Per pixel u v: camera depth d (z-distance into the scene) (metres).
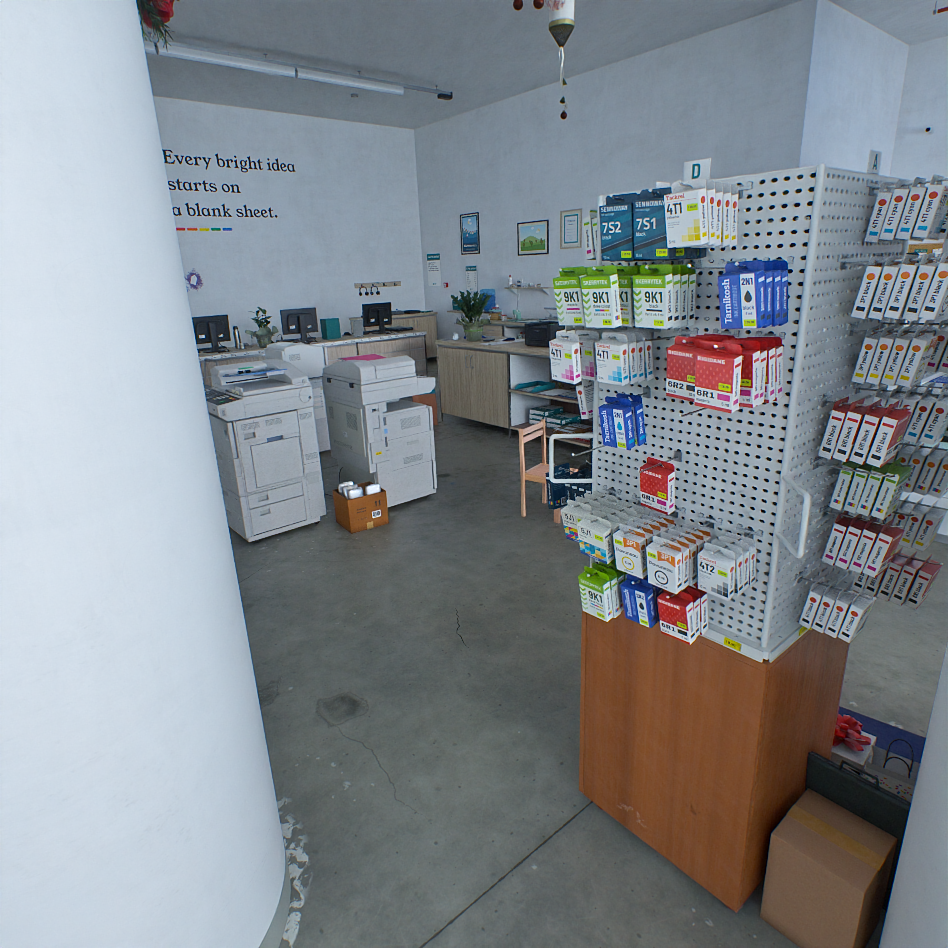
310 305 10.854
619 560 1.470
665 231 1.228
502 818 2.031
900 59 7.784
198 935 1.375
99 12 1.013
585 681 1.907
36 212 0.934
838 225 1.225
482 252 10.781
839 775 1.638
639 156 8.109
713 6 6.404
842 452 1.319
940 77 7.704
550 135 9.116
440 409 7.368
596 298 1.328
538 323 6.274
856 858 1.526
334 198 10.727
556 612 3.223
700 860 1.710
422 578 3.635
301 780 2.216
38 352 0.961
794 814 1.653
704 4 6.345
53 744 1.082
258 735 1.596
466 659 2.865
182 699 1.268
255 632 3.151
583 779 2.028
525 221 9.866
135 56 1.124
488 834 1.975
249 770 1.515
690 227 1.140
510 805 2.079
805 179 1.151
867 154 7.747
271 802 1.675
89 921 1.191
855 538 1.431
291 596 3.491
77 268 0.994
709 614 1.532
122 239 1.070
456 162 10.765
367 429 4.390
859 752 1.957
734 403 1.161
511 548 3.977
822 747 1.855
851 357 1.414
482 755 2.297
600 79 8.287
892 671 2.667
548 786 2.148
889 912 1.381
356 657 2.913
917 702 2.478
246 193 9.787
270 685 2.738
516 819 2.025
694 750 1.637
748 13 6.624
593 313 1.350
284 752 2.349
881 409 1.299
